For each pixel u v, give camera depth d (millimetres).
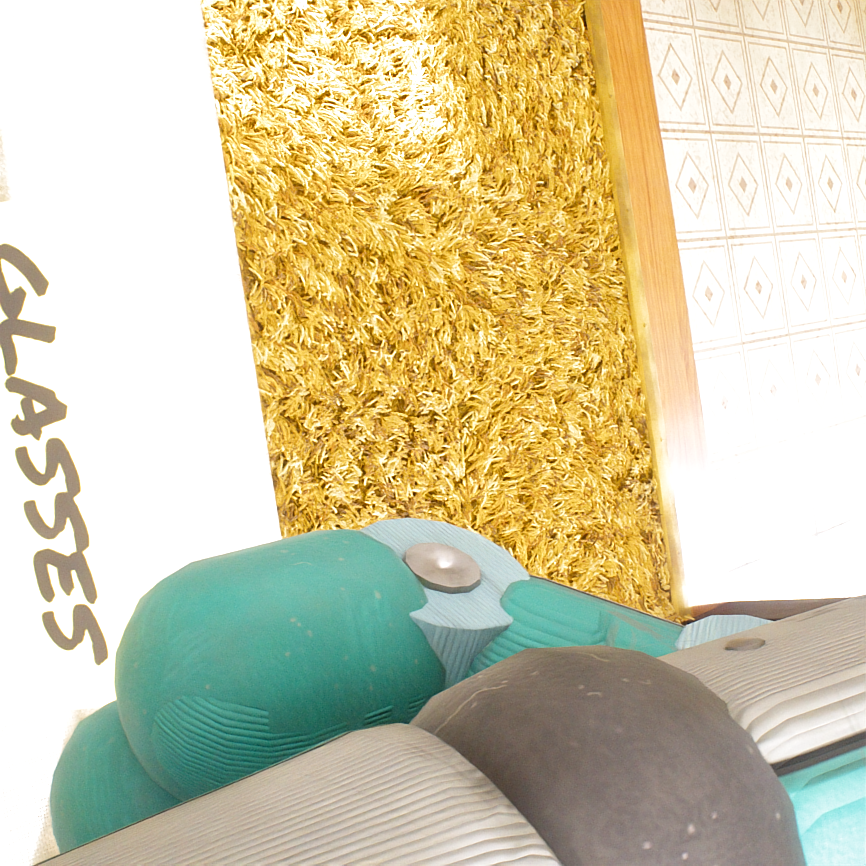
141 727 106
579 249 2002
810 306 2474
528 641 113
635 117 2124
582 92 2034
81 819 113
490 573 118
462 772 70
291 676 103
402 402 1716
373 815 67
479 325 1825
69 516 372
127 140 467
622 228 2067
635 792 70
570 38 2024
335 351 1629
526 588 117
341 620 108
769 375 2344
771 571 2292
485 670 79
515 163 1910
